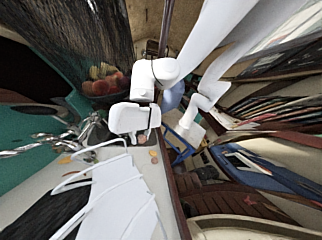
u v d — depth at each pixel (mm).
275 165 805
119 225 166
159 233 179
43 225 183
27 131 217
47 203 198
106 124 516
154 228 181
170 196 220
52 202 197
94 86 209
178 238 182
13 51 298
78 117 397
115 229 164
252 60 888
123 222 168
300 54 729
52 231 178
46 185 218
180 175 792
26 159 221
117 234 162
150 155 335
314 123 745
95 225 166
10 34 237
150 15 1123
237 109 954
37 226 183
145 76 184
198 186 498
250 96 896
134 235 163
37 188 216
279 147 837
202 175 644
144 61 174
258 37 258
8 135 205
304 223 518
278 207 546
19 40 242
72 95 304
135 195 200
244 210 487
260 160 811
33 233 180
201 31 174
